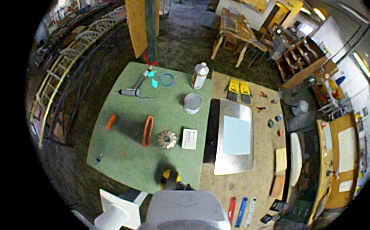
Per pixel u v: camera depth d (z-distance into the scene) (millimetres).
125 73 546
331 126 1119
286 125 1896
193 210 70
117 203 177
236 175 587
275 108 996
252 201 474
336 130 970
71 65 566
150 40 722
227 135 574
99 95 1235
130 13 383
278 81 2651
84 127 895
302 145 1578
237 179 572
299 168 1150
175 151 428
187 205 80
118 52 1759
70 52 609
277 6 4054
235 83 986
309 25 4712
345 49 2041
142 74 577
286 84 2461
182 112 533
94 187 489
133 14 412
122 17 1198
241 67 2442
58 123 421
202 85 603
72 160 495
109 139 349
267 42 3273
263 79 2463
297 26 5787
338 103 2782
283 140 823
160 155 399
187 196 107
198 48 2394
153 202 75
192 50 2302
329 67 1304
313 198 491
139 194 374
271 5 3215
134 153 365
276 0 2900
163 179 293
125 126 411
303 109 1837
